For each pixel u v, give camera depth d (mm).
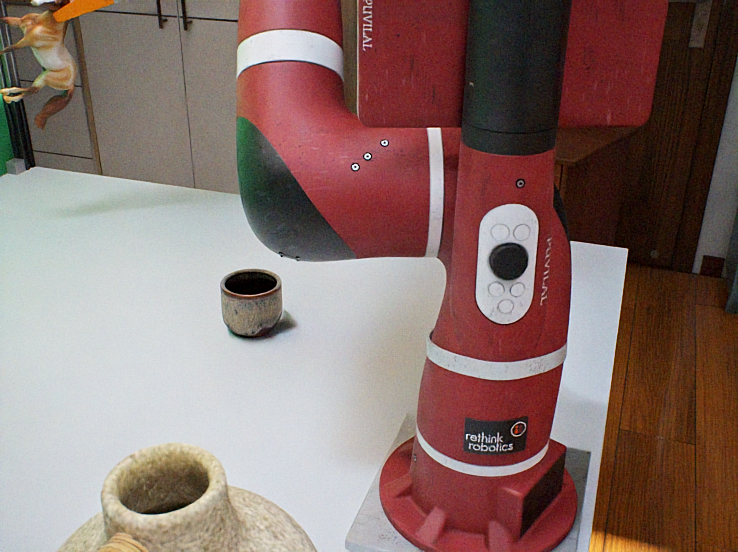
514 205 679
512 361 735
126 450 955
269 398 1049
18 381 1077
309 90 762
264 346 1159
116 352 1142
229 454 950
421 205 737
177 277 1345
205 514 496
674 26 2778
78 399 1043
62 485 901
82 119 3024
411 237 756
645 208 3084
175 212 1587
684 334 2724
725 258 3064
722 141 2887
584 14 665
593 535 1914
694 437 2241
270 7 776
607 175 2512
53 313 1236
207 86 2769
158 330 1195
